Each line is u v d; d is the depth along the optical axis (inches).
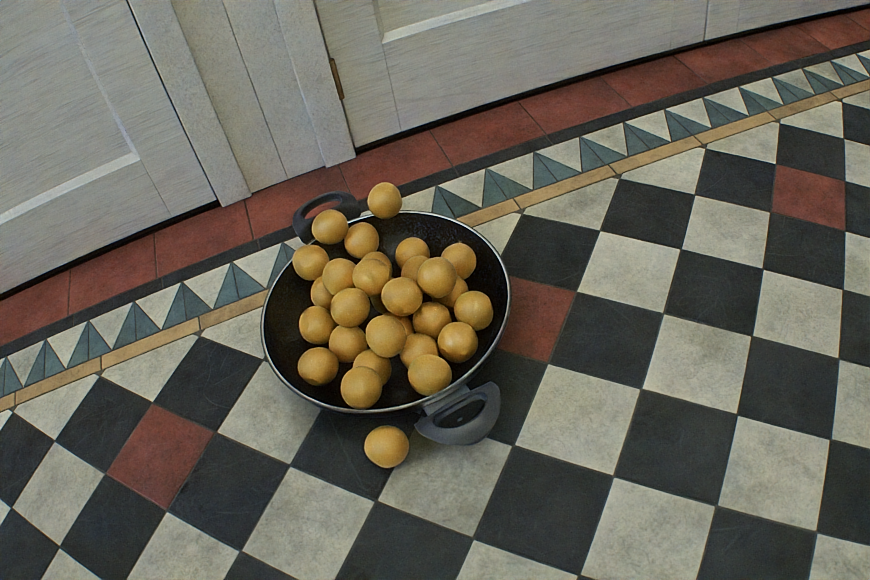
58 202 33.48
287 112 35.62
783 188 33.30
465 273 30.47
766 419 25.21
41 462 28.12
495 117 40.01
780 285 29.32
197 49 30.90
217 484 26.56
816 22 44.30
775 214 32.17
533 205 34.71
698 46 44.02
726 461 24.41
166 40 29.57
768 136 36.13
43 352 32.66
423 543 24.04
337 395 28.44
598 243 32.40
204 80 32.28
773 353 27.10
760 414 25.40
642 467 24.79
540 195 35.08
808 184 33.28
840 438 24.07
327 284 29.32
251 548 24.59
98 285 35.38
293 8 31.08
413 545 24.03
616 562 22.58
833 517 22.09
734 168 34.70
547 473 25.21
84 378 31.12
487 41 37.08
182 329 32.35
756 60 41.35
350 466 26.47
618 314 29.54
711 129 37.08
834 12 45.82
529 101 40.71
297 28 31.96
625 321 29.25
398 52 35.57
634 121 38.23
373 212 31.69
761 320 28.26
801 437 24.43
